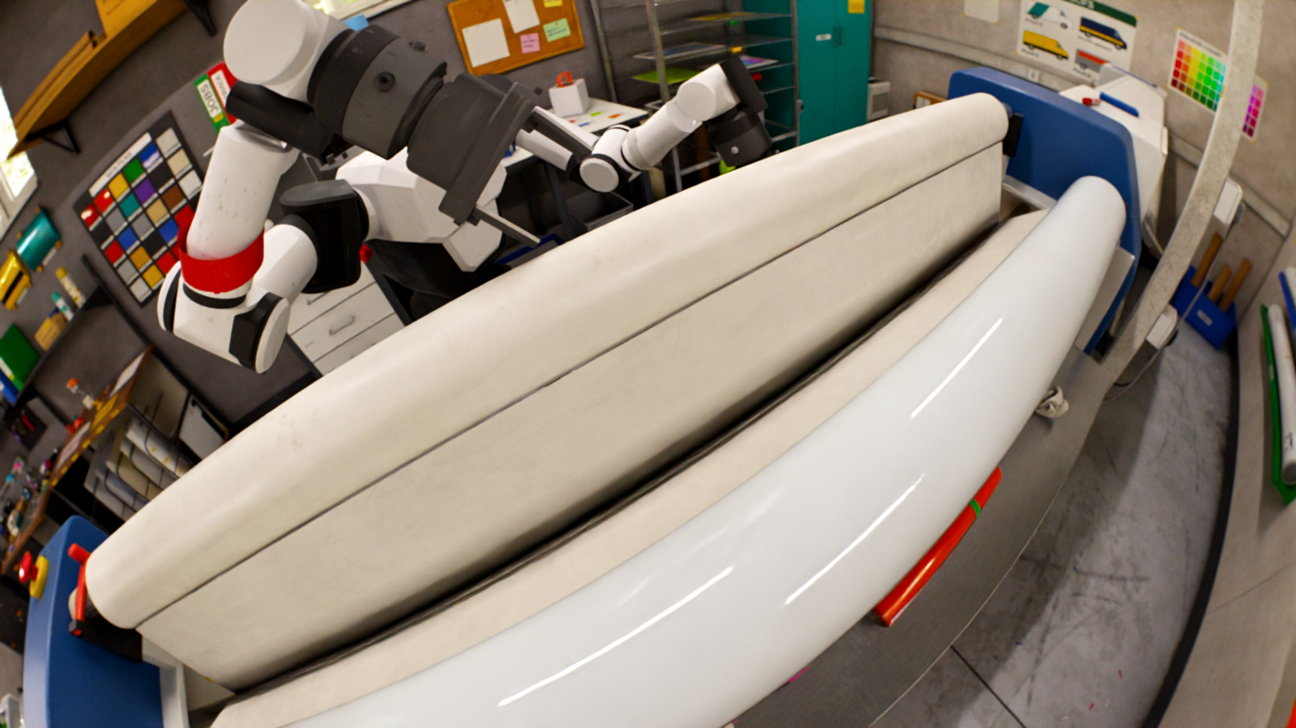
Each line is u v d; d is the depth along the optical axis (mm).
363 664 286
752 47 2565
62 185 790
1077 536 1056
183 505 218
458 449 314
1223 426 958
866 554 197
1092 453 1233
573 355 323
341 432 260
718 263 347
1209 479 870
